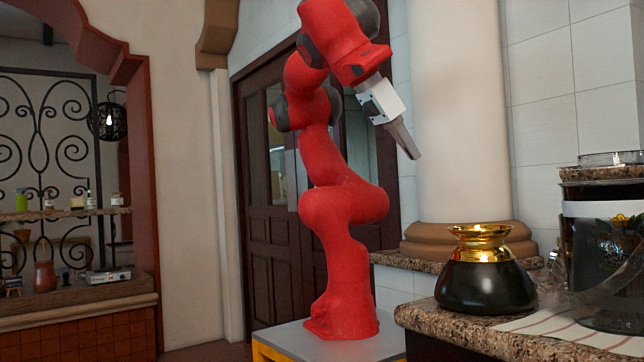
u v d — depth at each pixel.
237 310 3.461
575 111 1.257
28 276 5.373
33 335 2.726
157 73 3.374
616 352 0.625
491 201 1.382
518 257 1.313
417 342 0.922
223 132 3.467
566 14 1.267
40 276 2.781
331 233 1.090
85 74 3.496
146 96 3.296
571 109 1.266
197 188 3.498
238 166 3.408
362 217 1.123
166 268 3.343
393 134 0.860
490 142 1.388
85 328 2.878
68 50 5.716
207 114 3.570
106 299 2.934
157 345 3.289
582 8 1.229
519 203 1.416
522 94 1.392
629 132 1.144
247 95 3.262
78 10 3.081
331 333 1.106
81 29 3.173
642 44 1.162
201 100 3.548
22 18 4.888
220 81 3.473
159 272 3.286
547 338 0.698
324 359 0.967
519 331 0.735
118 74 3.619
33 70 3.310
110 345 2.952
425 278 1.388
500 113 1.412
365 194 1.126
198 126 3.525
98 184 3.509
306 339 1.105
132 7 3.299
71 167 5.673
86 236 5.719
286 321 2.878
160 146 3.361
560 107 1.292
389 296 1.537
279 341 1.102
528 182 1.387
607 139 1.189
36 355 2.729
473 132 1.384
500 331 0.744
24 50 5.459
